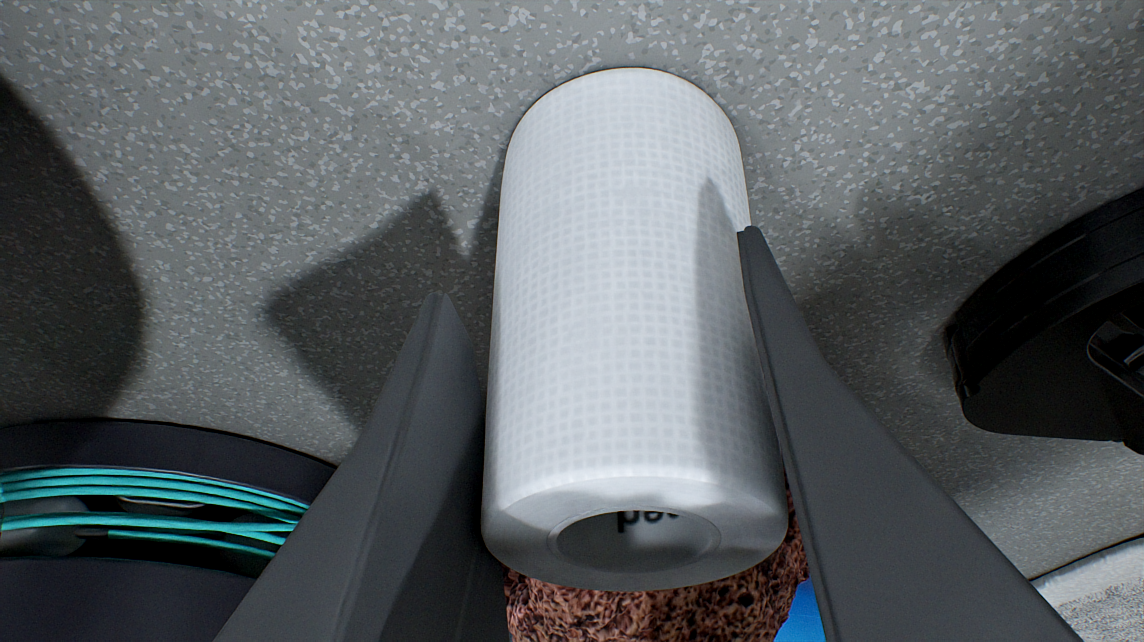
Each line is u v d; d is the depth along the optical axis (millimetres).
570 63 157
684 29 152
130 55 156
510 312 142
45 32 152
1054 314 188
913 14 150
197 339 224
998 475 287
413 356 129
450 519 128
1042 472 285
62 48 155
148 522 240
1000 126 170
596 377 125
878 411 254
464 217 189
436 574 122
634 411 121
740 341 134
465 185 181
